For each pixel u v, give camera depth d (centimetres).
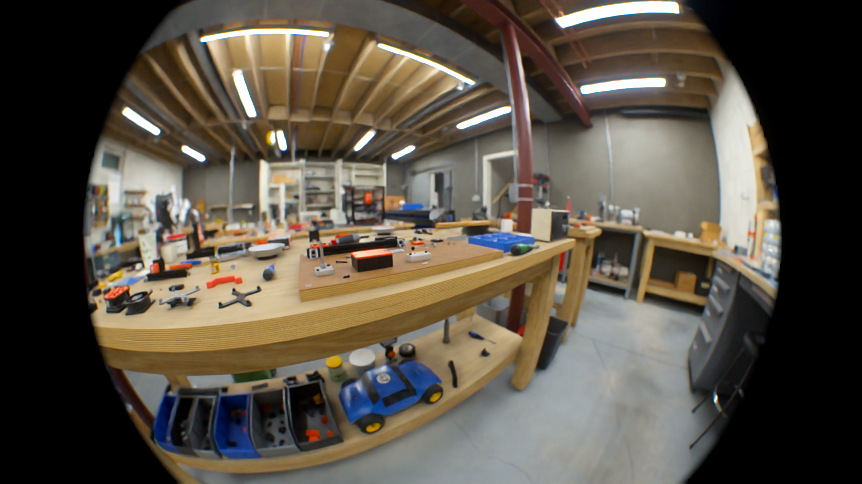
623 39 66.2
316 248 39.9
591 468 30.4
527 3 75.0
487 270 39.7
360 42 143.2
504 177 455.7
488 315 138.8
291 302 22.7
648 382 59.2
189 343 10.7
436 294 32.5
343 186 589.7
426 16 86.3
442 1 94.2
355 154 593.9
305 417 45.7
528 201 106.0
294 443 31.1
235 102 146.1
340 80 211.3
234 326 15.2
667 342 81.0
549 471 38.0
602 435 44.4
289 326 19.5
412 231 101.6
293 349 24.7
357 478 40.6
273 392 46.4
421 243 56.1
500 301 151.8
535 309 84.1
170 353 10.1
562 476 33.1
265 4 35.5
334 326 23.1
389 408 51.3
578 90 176.8
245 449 20.7
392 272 31.6
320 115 278.8
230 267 33.9
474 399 88.5
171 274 20.3
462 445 60.7
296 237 209.8
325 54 127.8
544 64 121.7
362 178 622.1
